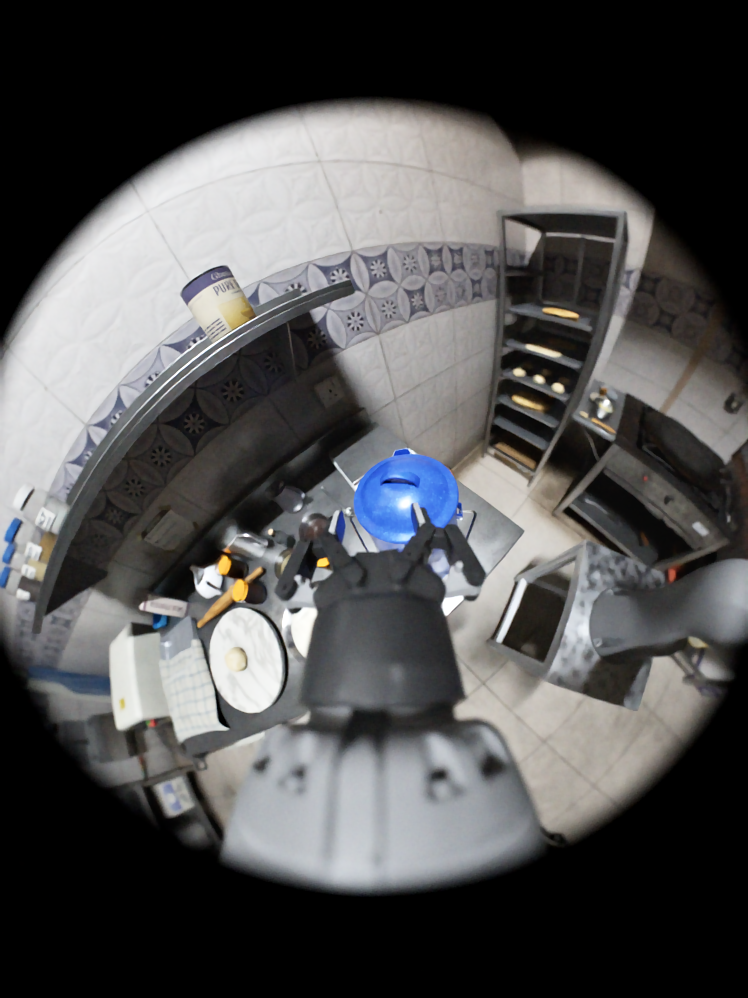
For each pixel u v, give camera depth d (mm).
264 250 253
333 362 582
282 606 492
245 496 654
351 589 113
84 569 286
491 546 441
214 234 164
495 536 450
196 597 578
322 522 586
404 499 244
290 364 423
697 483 278
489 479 1484
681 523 361
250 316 242
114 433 269
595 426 628
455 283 579
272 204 169
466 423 1345
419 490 246
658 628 145
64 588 189
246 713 325
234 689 342
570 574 941
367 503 271
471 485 1502
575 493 914
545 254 501
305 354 514
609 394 655
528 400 995
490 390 1277
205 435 472
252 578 535
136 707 237
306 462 729
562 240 366
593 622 330
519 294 790
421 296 564
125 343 199
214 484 573
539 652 779
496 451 1417
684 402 365
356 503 290
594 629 317
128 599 489
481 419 1456
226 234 178
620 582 353
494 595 1051
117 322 158
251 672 367
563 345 713
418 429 1065
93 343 141
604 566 400
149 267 131
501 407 1566
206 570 556
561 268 504
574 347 685
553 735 459
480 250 491
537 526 1180
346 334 539
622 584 347
